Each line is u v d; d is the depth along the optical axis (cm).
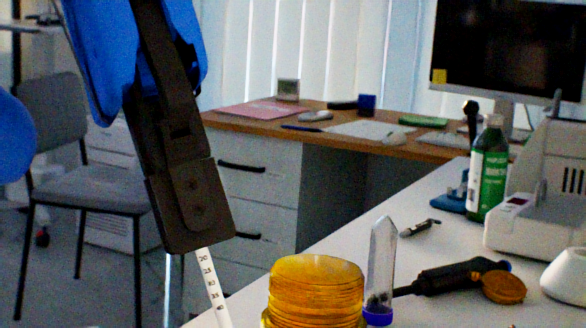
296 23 354.4
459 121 310.5
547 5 272.1
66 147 433.6
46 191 286.9
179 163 40.5
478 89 289.8
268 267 283.6
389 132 262.0
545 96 276.7
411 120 298.4
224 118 285.0
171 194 41.0
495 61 284.8
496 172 127.5
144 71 39.3
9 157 92.4
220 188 41.7
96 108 41.4
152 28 38.1
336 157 297.0
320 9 348.9
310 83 356.9
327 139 264.0
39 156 390.9
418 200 140.4
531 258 115.1
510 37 280.6
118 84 37.3
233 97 374.1
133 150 355.5
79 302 316.4
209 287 43.1
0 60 418.5
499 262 107.0
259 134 274.1
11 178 94.6
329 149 290.2
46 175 382.7
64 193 285.7
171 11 38.1
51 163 394.0
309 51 354.8
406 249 115.3
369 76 345.0
